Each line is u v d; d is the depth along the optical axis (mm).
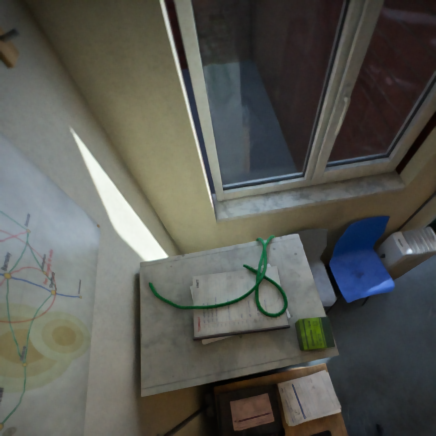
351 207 1310
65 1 456
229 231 1293
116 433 470
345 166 1165
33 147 396
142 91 617
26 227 349
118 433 476
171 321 619
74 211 469
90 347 439
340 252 1627
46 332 349
